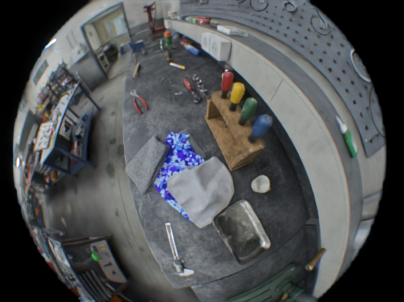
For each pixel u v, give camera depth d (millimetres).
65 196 1103
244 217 362
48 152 503
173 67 677
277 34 191
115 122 1618
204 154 446
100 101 1863
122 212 1142
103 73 1895
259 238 328
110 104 1786
